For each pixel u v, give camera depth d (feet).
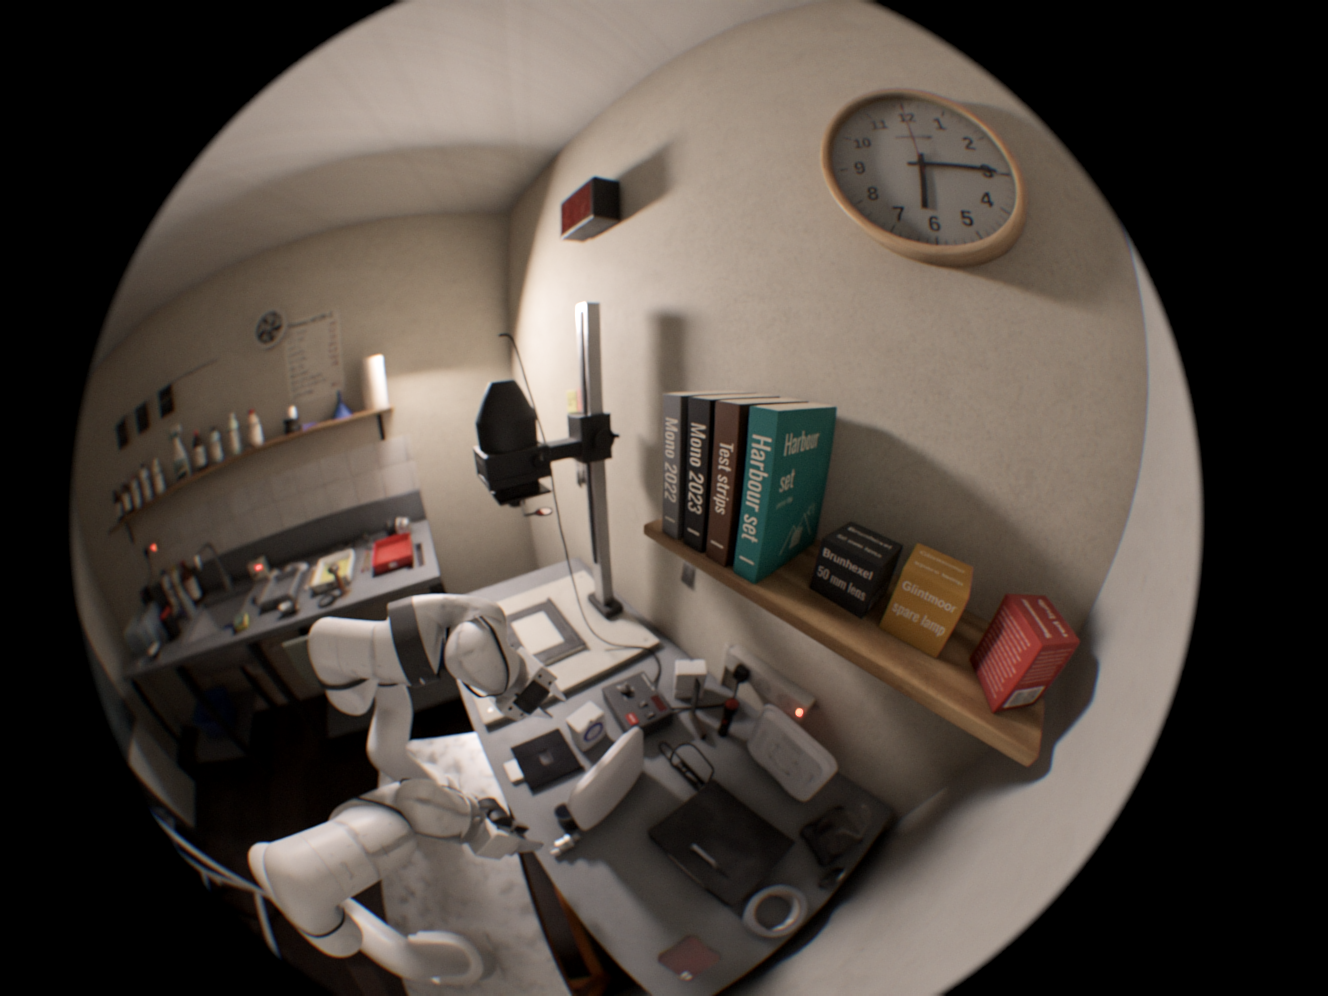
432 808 0.857
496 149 2.193
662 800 1.827
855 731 1.697
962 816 0.658
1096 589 0.455
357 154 1.276
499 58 0.740
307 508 3.847
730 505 1.411
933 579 0.891
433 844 1.414
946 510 1.115
